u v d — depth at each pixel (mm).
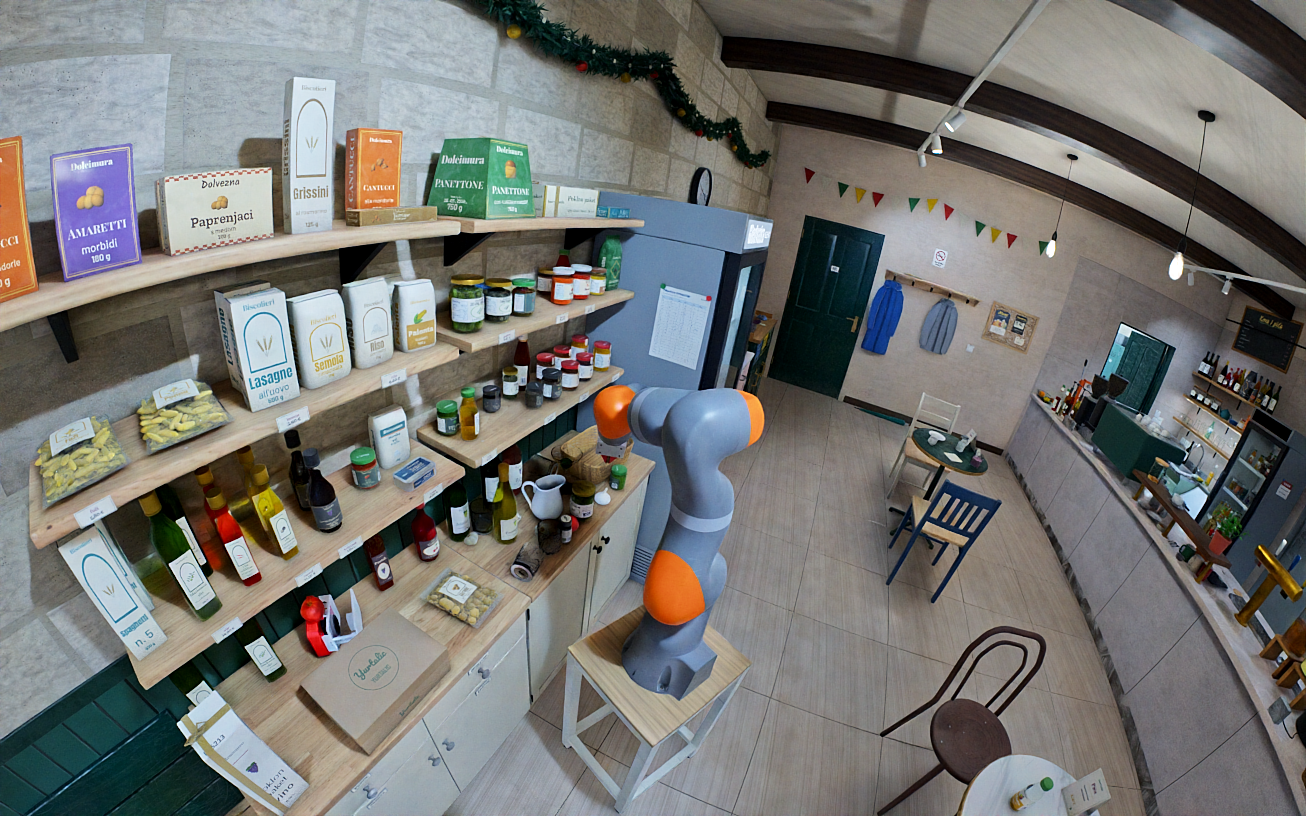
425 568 1242
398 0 685
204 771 620
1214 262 1959
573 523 1480
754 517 3061
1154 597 1549
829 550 2808
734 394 839
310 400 666
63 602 382
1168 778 825
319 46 598
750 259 1704
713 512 871
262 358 590
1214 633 985
